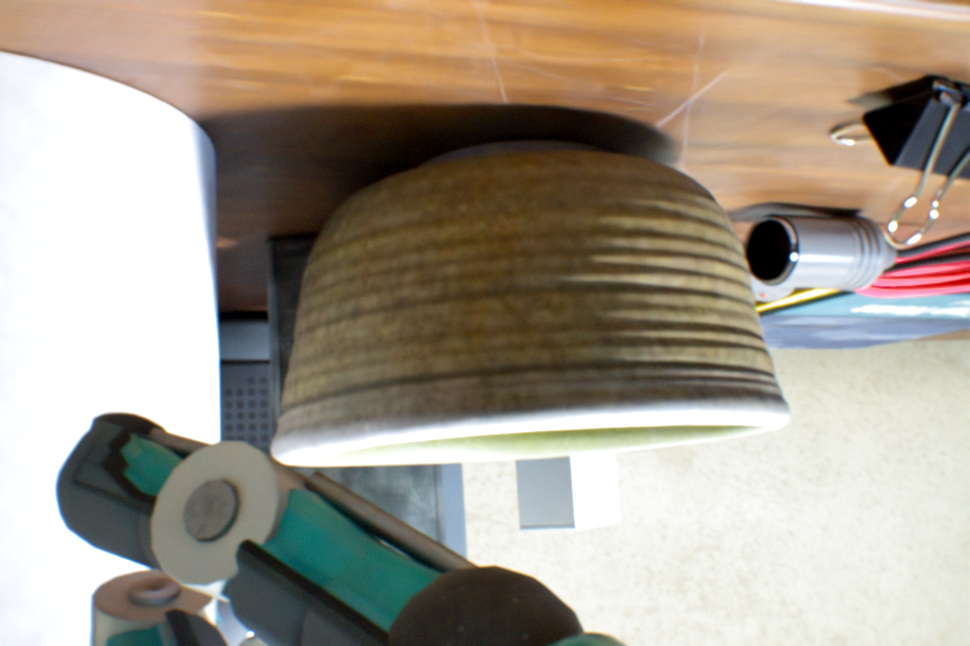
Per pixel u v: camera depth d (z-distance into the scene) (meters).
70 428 0.185
